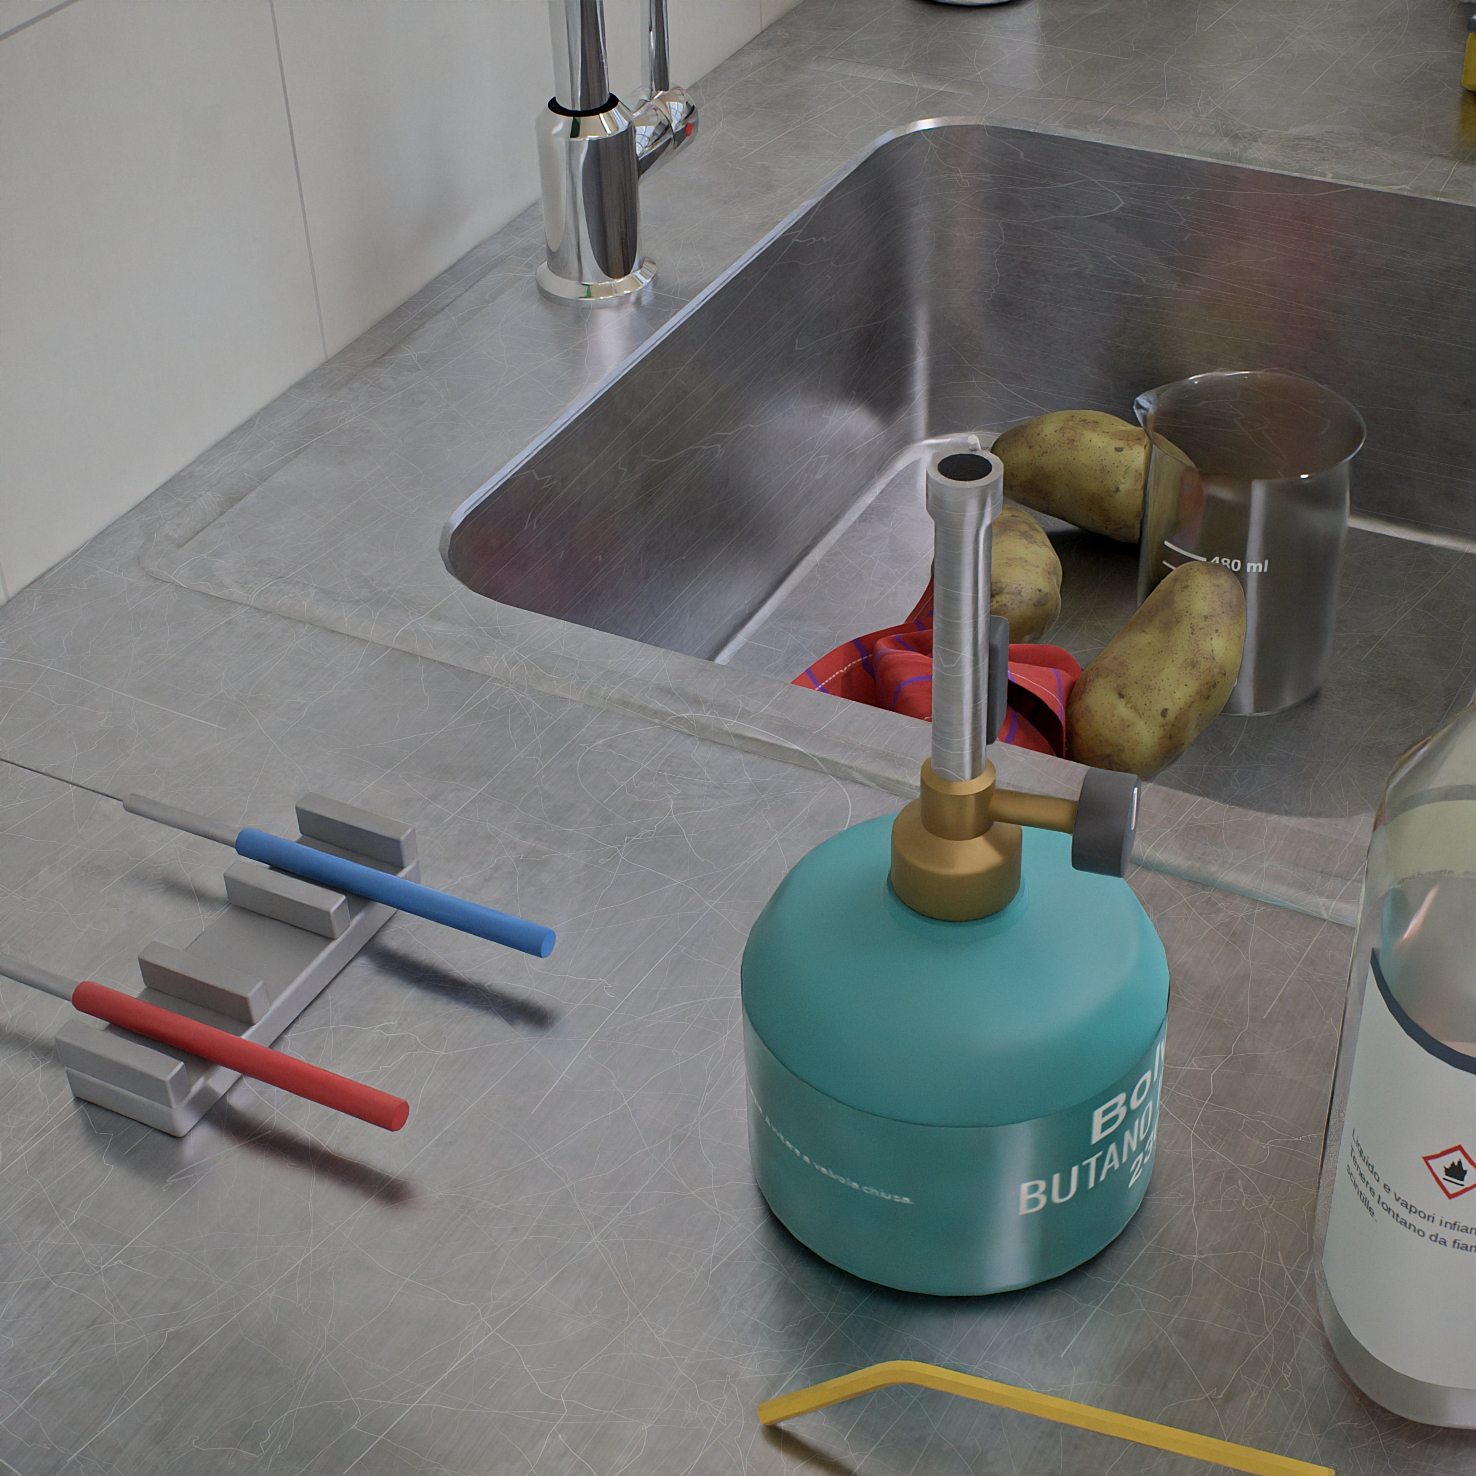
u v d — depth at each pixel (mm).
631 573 1053
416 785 796
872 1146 590
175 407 954
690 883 752
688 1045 695
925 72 1255
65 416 899
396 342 1042
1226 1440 582
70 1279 635
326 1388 604
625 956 726
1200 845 751
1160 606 1028
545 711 826
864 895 609
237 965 712
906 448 1280
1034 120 1196
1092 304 1225
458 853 768
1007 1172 589
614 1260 633
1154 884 743
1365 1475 573
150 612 883
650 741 810
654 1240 638
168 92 903
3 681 852
